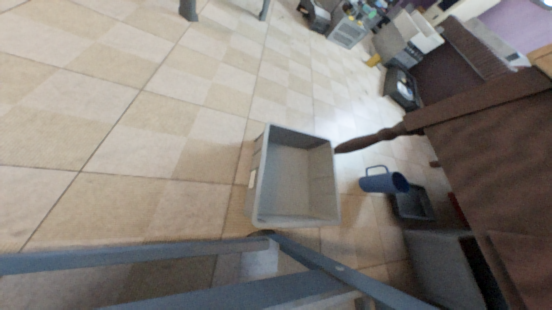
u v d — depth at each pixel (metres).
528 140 0.212
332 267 0.162
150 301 0.102
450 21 1.449
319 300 0.115
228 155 0.447
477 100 0.262
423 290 0.551
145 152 0.359
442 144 0.291
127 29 0.467
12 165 0.265
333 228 0.506
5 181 0.255
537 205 0.194
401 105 1.347
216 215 0.371
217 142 0.448
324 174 0.482
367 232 0.566
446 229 0.720
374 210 0.632
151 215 0.319
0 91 0.294
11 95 0.299
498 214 0.216
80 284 0.247
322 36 1.174
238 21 0.750
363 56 1.436
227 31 0.680
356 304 0.139
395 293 0.120
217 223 0.365
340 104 0.867
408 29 1.437
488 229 0.220
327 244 0.472
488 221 0.222
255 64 0.673
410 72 1.699
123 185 0.318
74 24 0.404
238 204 0.404
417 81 1.606
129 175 0.329
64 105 0.328
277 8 1.015
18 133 0.283
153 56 0.469
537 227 0.190
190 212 0.350
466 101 0.273
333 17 1.106
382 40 1.686
